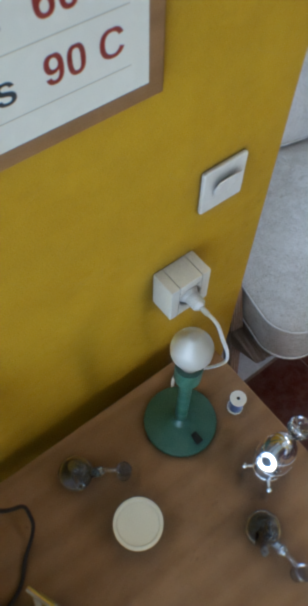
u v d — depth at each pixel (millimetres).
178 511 904
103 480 929
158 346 1078
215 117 647
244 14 551
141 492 919
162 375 1031
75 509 904
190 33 522
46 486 923
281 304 1446
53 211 582
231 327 1579
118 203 647
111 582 849
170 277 834
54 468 939
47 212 577
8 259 591
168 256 827
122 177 616
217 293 1076
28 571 856
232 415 991
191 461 947
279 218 1601
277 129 762
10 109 437
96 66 461
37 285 661
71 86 460
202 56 556
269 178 856
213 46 556
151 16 461
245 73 623
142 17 455
